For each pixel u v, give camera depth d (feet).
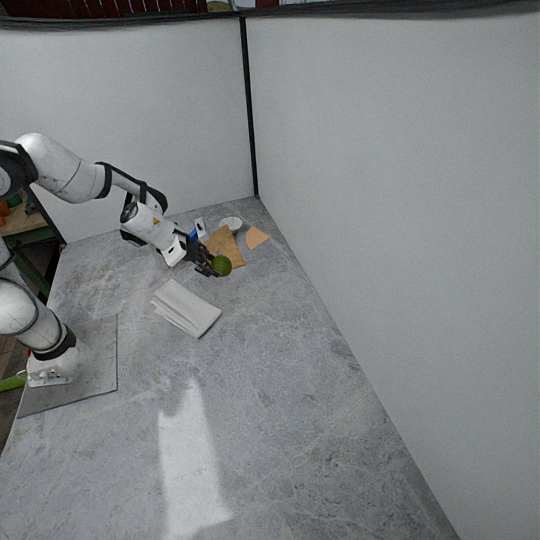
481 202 1.100
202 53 3.287
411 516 1.881
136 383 2.716
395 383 2.191
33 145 1.698
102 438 2.328
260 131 3.885
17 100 2.953
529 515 1.238
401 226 1.678
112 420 2.446
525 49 0.811
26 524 1.930
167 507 1.972
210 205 4.907
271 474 2.139
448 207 1.285
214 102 3.770
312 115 2.330
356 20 1.451
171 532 1.865
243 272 3.767
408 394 2.034
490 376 1.256
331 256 2.804
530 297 0.990
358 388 2.636
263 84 3.219
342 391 2.625
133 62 3.098
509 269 1.050
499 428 1.263
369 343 2.484
